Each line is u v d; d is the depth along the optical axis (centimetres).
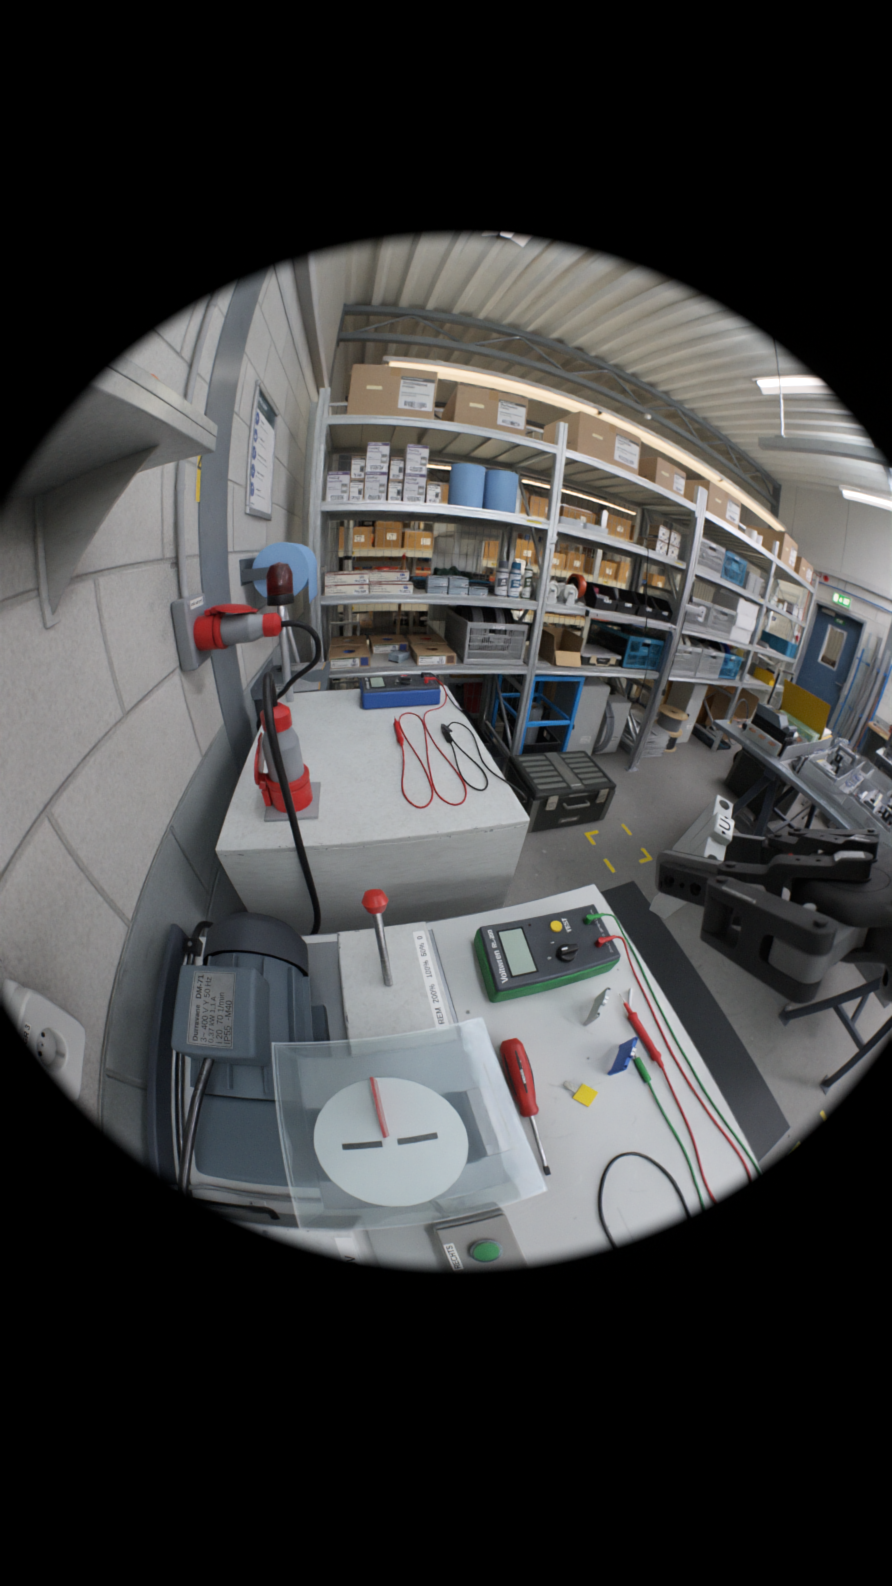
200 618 50.4
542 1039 33.9
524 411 117.0
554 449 129.8
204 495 47.7
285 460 107.4
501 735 288.8
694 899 12.4
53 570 15.3
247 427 58.9
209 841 59.6
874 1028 49.6
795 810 222.3
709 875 12.0
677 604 197.6
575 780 190.8
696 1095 23.3
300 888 51.3
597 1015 32.9
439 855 54.8
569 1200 14.6
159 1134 12.1
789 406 117.8
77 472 11.1
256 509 81.9
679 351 129.6
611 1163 17.9
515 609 378.8
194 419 15.0
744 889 9.0
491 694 266.2
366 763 65.6
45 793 18.2
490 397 110.9
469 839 54.6
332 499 125.5
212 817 62.8
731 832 14.0
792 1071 58.7
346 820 52.1
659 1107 23.3
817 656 336.9
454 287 112.0
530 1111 24.5
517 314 145.8
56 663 19.7
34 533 11.7
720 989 105.7
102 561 24.4
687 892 12.8
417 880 57.0
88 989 16.9
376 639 199.0
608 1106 25.0
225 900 61.8
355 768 63.9
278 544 80.6
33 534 11.6
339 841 48.3
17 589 11.8
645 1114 23.0
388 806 55.9
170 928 35.6
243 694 88.0
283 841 46.7
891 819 60.9
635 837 194.0
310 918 56.2
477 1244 8.7
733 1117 18.5
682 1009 101.2
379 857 51.6
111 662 30.3
